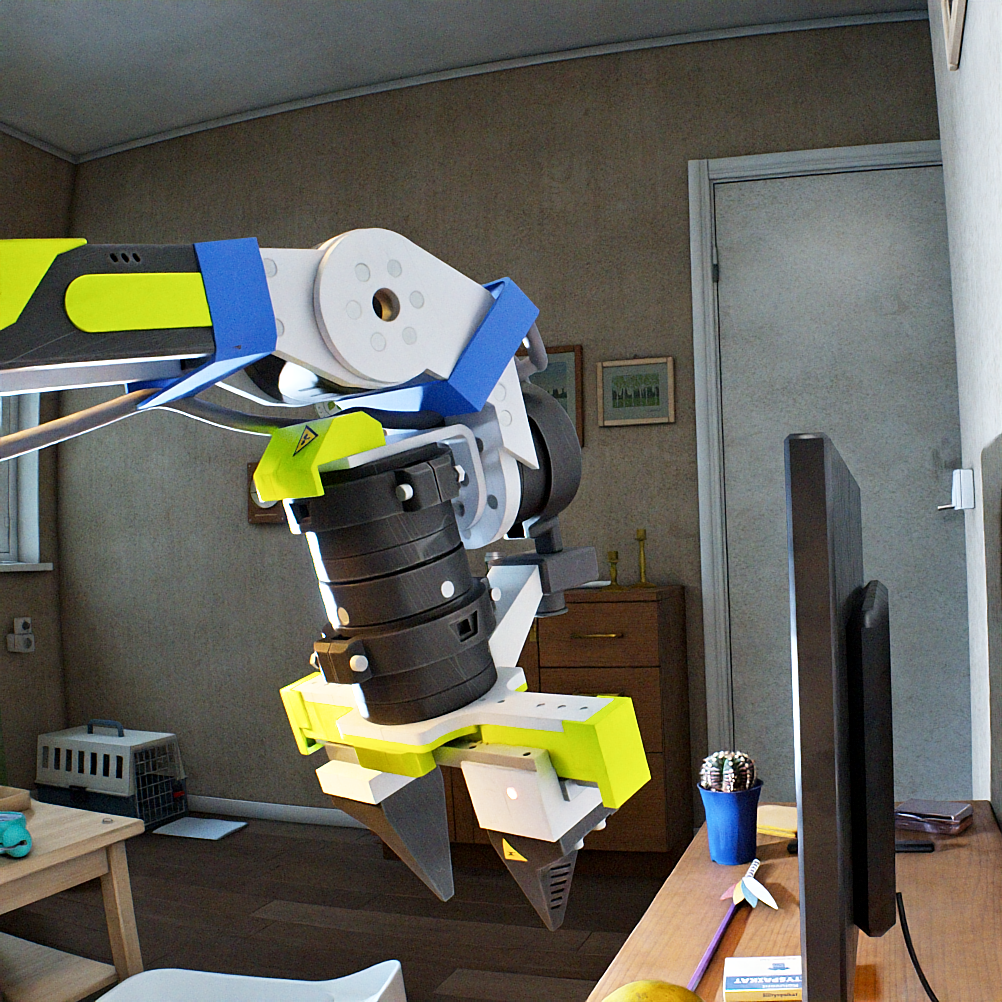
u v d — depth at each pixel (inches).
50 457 129.32
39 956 58.04
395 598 13.14
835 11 111.39
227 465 124.91
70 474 130.14
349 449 12.74
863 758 28.06
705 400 113.16
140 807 123.13
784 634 111.17
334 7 102.82
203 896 91.12
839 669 24.30
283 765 121.68
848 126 112.25
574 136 118.13
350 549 12.97
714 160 114.17
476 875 101.83
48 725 124.91
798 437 24.33
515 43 115.80
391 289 12.74
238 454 124.65
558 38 115.34
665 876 100.86
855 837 28.30
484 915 89.97
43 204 126.72
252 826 117.99
